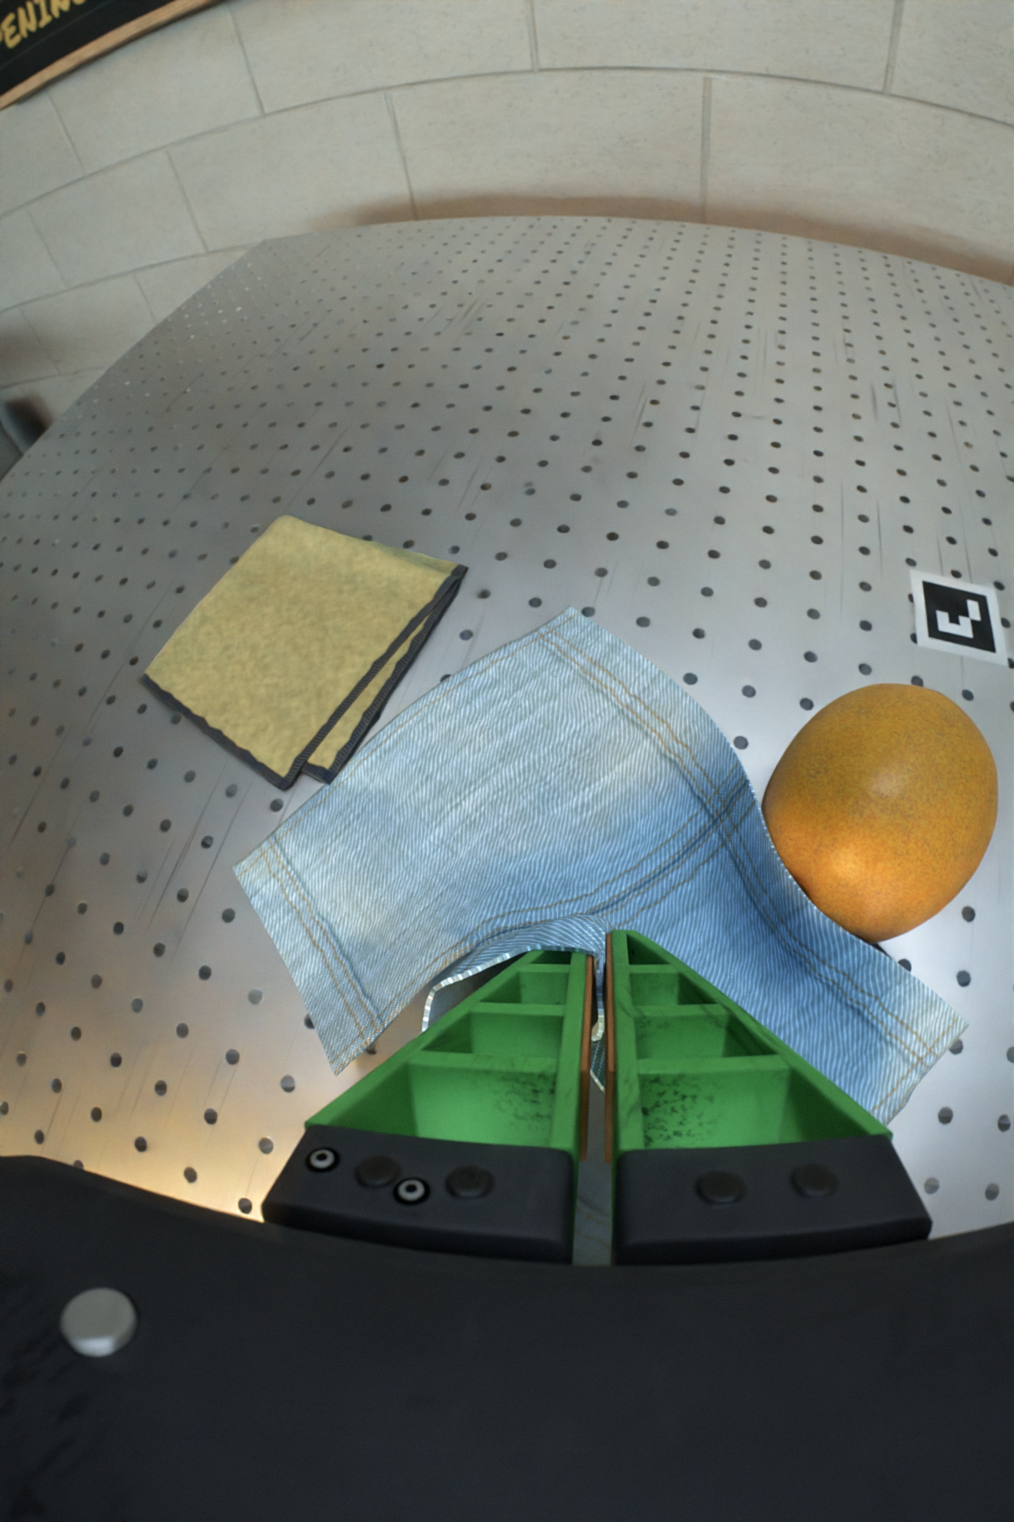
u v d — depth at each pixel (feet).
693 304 1.395
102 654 1.041
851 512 0.998
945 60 1.226
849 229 1.950
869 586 0.924
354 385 1.348
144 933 0.781
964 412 1.122
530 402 1.227
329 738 0.880
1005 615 0.869
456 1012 0.292
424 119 2.003
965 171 1.546
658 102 1.746
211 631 0.998
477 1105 0.247
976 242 1.763
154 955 0.765
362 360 1.405
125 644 1.041
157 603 1.078
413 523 1.084
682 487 1.059
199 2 1.422
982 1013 0.616
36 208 2.536
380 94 1.918
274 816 0.845
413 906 0.732
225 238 2.689
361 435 1.239
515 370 1.297
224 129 2.114
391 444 1.208
